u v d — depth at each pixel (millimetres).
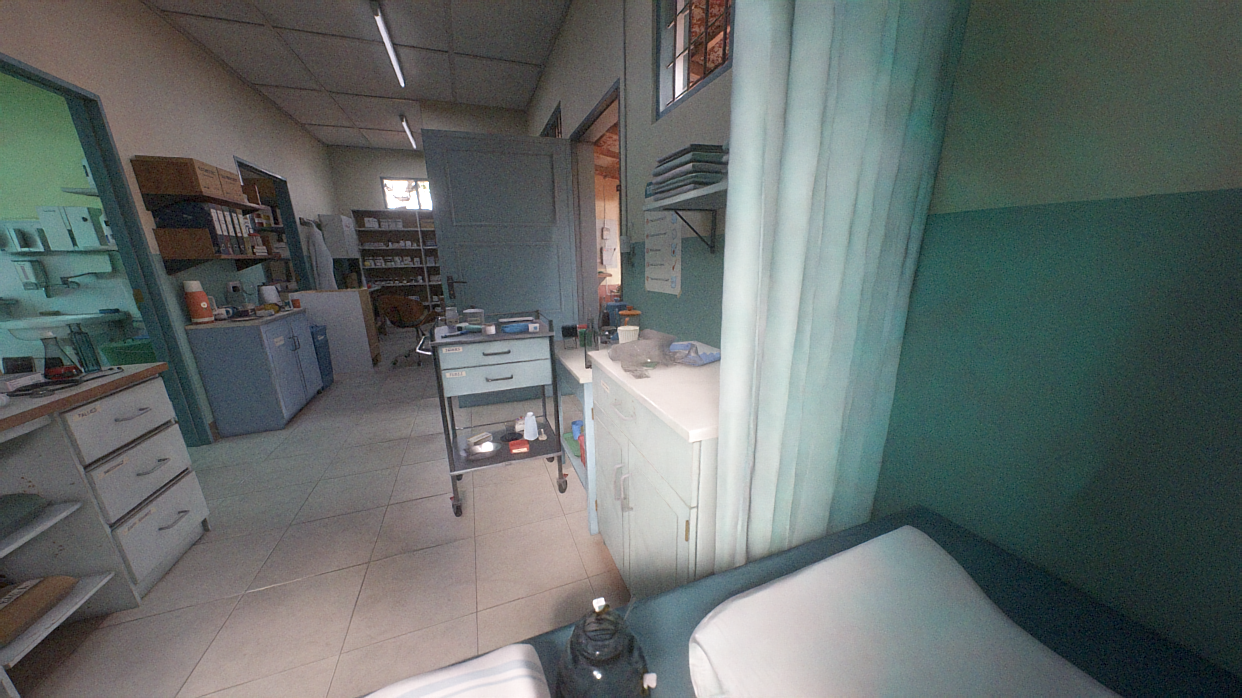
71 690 1126
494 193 2851
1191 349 487
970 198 680
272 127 4100
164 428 1634
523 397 3304
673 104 1582
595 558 1581
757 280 664
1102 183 539
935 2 581
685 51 1648
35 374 1326
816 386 712
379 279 6388
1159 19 482
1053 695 425
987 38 635
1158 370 512
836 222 643
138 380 1462
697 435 781
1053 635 511
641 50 1743
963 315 710
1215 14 447
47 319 2943
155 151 2455
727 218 657
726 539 791
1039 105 588
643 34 1710
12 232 2797
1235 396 462
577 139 2931
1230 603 481
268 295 3124
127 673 1170
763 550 788
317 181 5226
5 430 1078
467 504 1942
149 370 1516
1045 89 580
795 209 618
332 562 1585
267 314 2831
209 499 2023
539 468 2260
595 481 1649
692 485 820
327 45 3095
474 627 1295
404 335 6268
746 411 737
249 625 1318
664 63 1653
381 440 2646
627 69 1898
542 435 2072
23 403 1148
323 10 2661
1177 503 510
